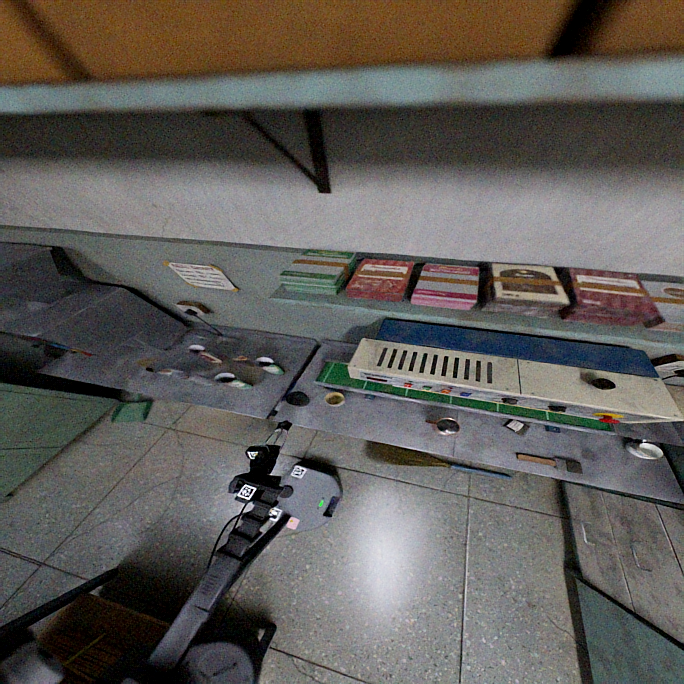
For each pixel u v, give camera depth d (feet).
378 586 3.548
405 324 2.696
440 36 0.481
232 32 0.520
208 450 4.964
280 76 0.553
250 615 3.379
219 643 1.288
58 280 2.926
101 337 3.210
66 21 0.546
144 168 1.602
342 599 3.465
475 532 3.954
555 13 0.437
